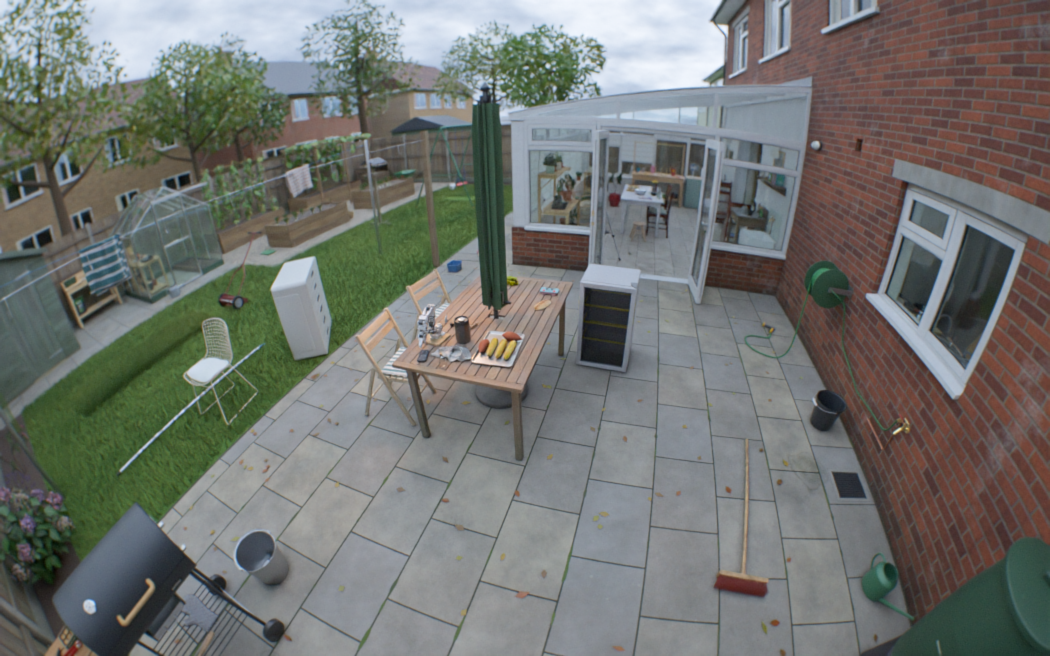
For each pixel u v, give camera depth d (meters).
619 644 1.516
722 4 6.511
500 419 3.021
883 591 1.332
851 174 2.855
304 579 1.725
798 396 3.109
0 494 0.762
